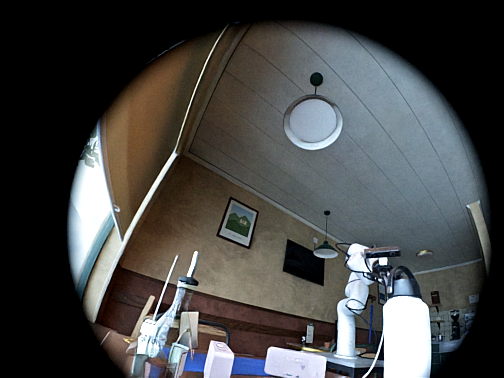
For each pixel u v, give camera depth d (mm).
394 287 369
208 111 1523
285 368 462
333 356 913
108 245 1101
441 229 2455
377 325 3216
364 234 2920
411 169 1711
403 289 354
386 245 3120
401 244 3010
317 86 1241
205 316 1601
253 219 2248
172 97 772
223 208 2059
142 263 1439
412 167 1689
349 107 1333
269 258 2231
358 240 3120
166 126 944
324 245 2208
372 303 3312
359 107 1317
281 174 2074
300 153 1790
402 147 1531
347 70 1110
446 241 2698
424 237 2710
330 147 1678
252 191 2359
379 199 2169
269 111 1466
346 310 981
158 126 815
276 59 1119
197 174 1987
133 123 542
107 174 523
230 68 1199
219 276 1807
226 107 1476
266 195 2440
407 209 2232
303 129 963
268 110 1459
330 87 1231
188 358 457
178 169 1869
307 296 2414
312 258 2577
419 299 341
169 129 1034
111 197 643
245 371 454
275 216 2498
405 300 339
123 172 673
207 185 2023
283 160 1897
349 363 729
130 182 815
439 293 3434
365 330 2944
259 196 2410
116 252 1121
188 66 714
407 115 1283
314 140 1010
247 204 2276
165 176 1570
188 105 1159
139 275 1394
